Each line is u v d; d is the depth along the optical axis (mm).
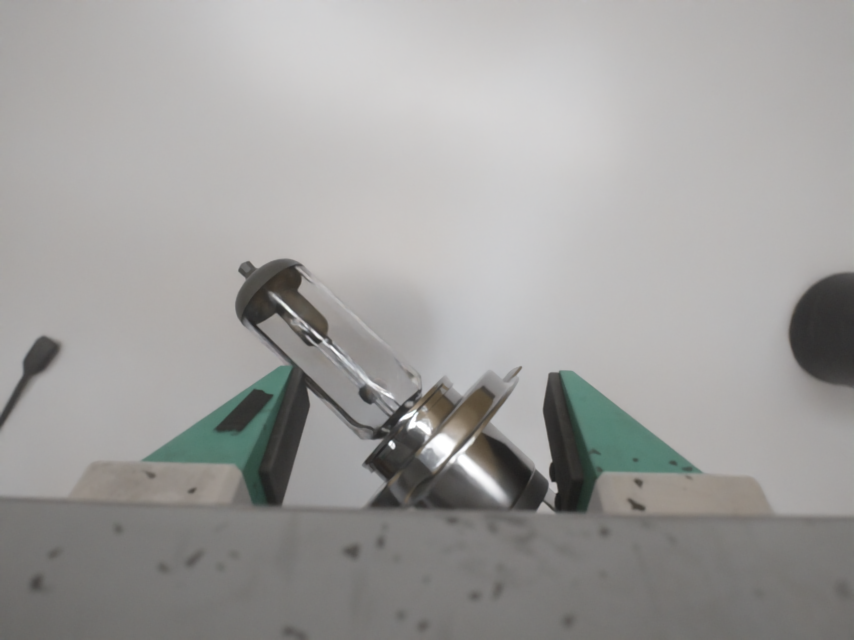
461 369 307
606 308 310
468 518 51
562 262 305
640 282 309
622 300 310
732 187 307
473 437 86
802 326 308
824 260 316
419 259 299
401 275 300
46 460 296
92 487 71
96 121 280
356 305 300
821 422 326
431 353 305
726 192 308
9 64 274
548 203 301
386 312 301
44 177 281
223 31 280
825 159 310
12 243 283
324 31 284
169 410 298
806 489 330
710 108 302
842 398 326
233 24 280
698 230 309
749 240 311
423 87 290
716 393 320
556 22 291
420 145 293
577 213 303
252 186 289
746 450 325
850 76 306
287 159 289
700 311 314
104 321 291
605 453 82
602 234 305
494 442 99
